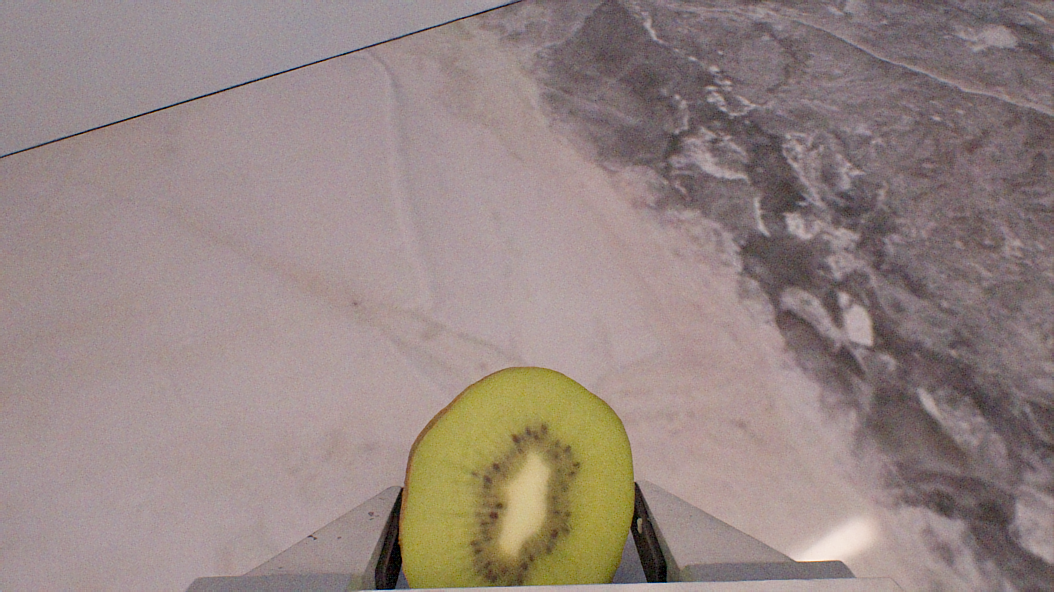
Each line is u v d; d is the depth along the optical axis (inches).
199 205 8.69
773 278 8.17
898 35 10.96
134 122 9.55
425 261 8.24
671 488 6.69
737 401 7.24
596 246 8.41
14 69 8.32
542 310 7.86
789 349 7.61
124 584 6.12
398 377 7.34
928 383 7.39
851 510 6.59
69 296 7.87
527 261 8.26
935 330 7.78
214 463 6.77
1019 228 8.67
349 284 8.03
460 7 10.84
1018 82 10.33
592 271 8.19
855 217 8.74
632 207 8.78
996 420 7.16
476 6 10.98
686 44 10.75
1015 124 9.79
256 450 6.85
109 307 7.80
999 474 6.82
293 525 6.44
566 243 8.43
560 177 9.07
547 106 9.87
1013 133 9.68
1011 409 7.23
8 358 7.40
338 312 7.80
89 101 9.10
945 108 9.97
